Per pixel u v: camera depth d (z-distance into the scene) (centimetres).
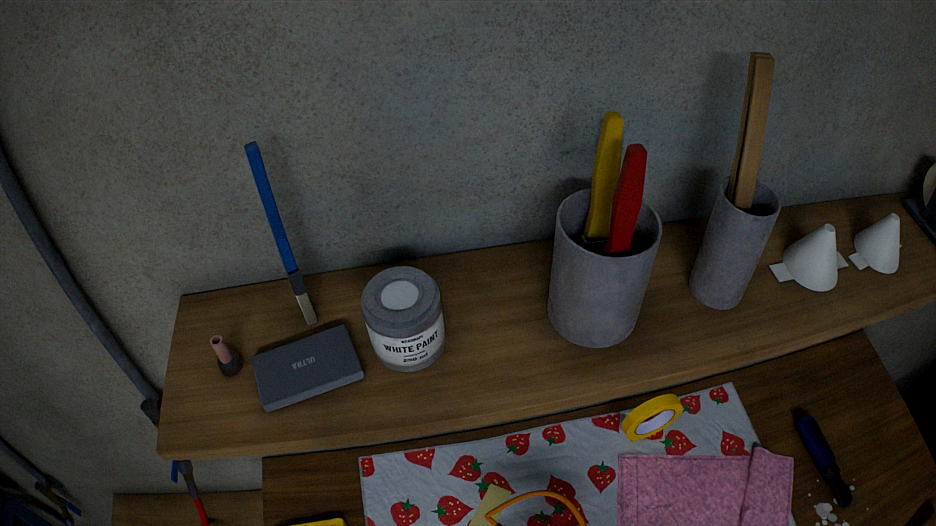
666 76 53.7
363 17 43.2
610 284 49.0
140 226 52.5
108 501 102.5
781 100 58.4
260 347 56.0
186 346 55.7
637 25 48.7
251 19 40.5
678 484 90.0
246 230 56.9
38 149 41.3
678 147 61.2
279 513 86.2
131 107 42.5
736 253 53.1
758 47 52.4
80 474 90.9
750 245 51.9
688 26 49.5
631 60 51.6
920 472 84.7
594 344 55.8
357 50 45.4
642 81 53.7
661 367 54.3
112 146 44.6
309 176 54.0
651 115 57.1
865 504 82.4
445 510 88.2
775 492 86.7
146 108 43.2
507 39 47.8
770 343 55.9
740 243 52.0
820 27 51.1
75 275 54.3
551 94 53.1
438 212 61.2
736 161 51.2
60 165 43.7
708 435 96.9
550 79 51.8
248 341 56.5
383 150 53.8
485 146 56.1
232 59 42.7
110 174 46.7
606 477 92.2
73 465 87.7
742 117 48.5
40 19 32.2
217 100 45.1
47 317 57.7
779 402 100.9
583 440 97.5
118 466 90.0
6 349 59.5
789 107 59.4
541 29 47.6
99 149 44.3
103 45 37.0
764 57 44.2
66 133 41.5
